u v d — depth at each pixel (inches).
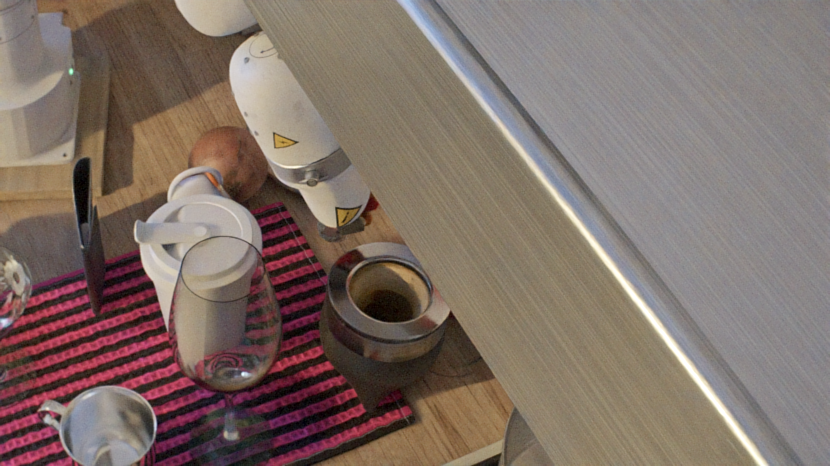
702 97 6.22
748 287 5.76
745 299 5.75
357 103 8.39
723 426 5.58
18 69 43.32
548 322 6.87
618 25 6.60
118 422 38.36
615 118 6.41
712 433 5.68
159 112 48.83
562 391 6.97
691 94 6.26
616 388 6.40
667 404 5.98
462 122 7.05
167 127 48.33
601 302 6.27
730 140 6.07
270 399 40.47
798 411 5.44
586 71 6.59
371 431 40.05
